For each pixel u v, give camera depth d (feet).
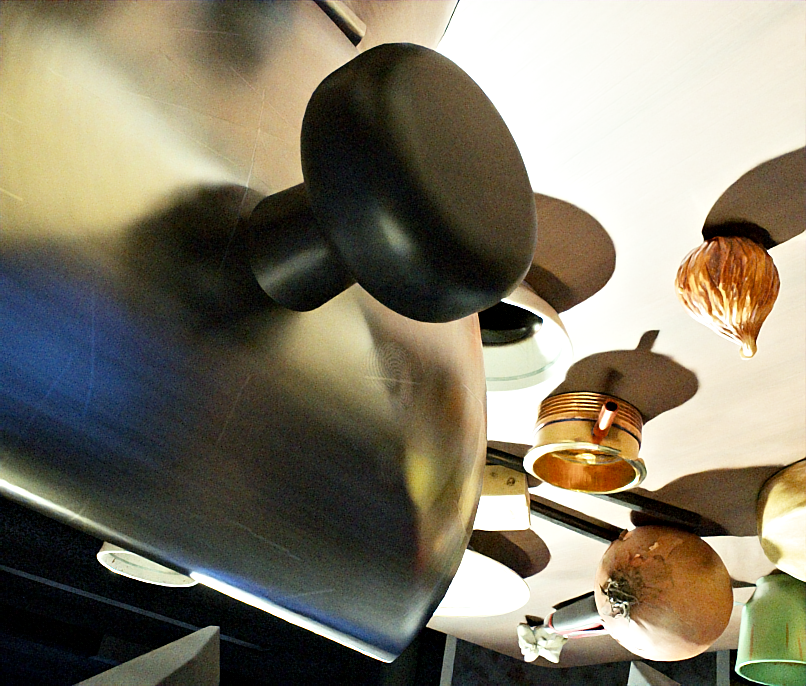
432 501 0.319
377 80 0.226
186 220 0.255
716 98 0.884
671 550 1.660
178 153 0.259
